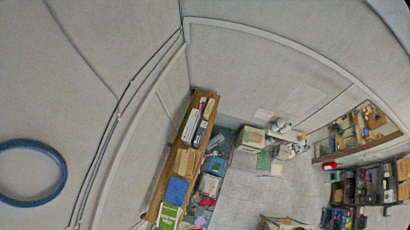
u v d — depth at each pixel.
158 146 0.911
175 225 0.693
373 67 0.300
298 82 0.753
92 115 0.308
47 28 0.100
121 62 0.365
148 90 0.584
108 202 0.423
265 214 1.860
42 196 0.130
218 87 1.157
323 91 0.694
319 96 0.752
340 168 1.943
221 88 1.155
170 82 0.814
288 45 0.548
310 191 1.954
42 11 0.070
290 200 1.933
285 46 0.579
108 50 0.293
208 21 0.603
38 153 0.139
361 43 0.275
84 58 0.222
